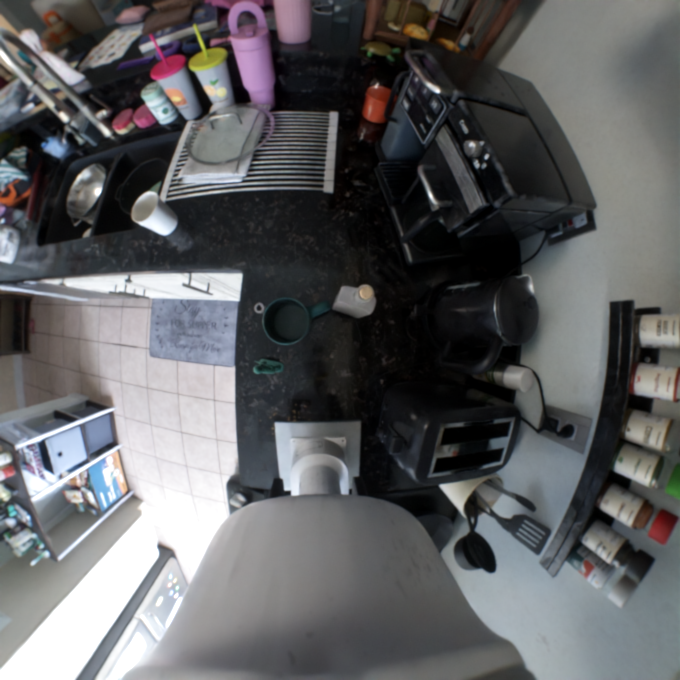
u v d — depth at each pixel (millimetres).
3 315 898
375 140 483
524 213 217
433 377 509
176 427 1315
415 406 358
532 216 229
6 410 893
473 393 396
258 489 477
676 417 102
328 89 448
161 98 334
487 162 179
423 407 341
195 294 1013
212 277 662
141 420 1283
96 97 274
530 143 171
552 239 321
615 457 145
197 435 1334
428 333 488
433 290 481
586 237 244
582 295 267
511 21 205
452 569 447
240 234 461
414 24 280
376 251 490
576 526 157
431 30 267
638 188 134
